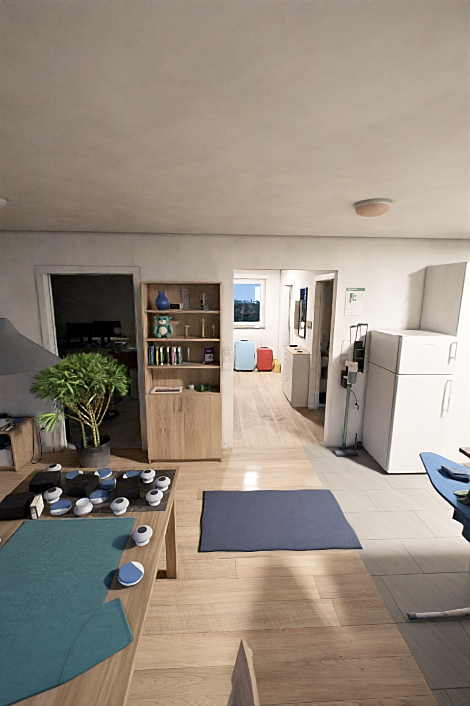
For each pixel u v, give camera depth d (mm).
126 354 5763
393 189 1844
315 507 2714
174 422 3300
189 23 722
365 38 760
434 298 3338
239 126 1164
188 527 2478
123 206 2258
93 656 938
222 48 795
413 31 738
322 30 738
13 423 3320
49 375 2906
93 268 3270
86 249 3243
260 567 2120
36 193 1977
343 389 3678
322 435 4114
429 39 761
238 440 3953
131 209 2337
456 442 3233
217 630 1722
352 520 2570
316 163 1487
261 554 2226
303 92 965
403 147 1319
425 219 2566
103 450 3271
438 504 2777
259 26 728
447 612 1775
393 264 3437
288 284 6539
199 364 3329
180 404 3267
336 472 3262
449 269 3119
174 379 3509
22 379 3460
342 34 749
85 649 956
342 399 3701
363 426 3727
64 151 1384
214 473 3224
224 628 1733
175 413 3282
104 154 1410
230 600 1891
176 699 1428
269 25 725
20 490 1726
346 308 3493
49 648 958
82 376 2895
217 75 893
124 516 1532
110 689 864
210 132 1210
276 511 2660
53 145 1328
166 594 1925
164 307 3179
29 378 3462
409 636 1700
